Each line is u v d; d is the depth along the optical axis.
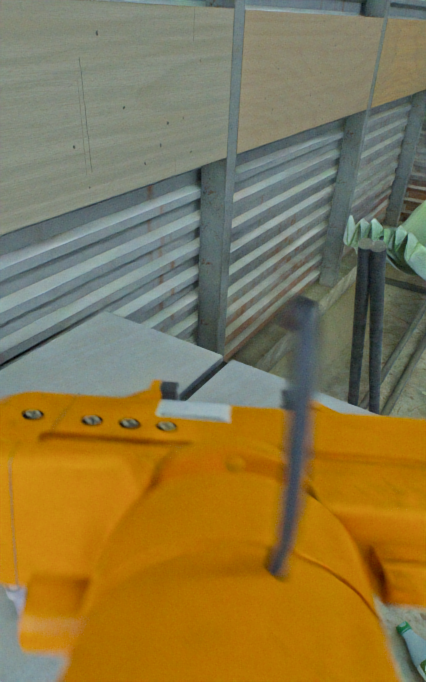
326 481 0.169
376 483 0.170
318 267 2.557
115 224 1.140
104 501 0.160
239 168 1.555
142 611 0.096
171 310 1.477
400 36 2.142
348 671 0.086
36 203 0.841
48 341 1.115
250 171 1.590
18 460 0.158
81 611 0.124
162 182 1.270
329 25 1.542
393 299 2.716
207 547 0.108
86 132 0.881
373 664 0.092
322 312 2.520
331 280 2.525
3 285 0.965
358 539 0.160
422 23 2.348
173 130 1.079
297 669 0.082
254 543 0.109
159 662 0.083
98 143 0.913
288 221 1.985
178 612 0.092
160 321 1.431
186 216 1.404
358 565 0.126
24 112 0.767
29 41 0.736
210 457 0.163
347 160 2.219
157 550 0.111
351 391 1.536
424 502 0.162
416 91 2.655
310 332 0.080
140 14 0.897
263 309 2.063
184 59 1.035
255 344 2.079
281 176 1.819
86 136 0.884
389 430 0.209
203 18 1.043
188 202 1.354
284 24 1.320
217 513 0.118
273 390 0.809
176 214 1.365
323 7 1.692
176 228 1.352
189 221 1.398
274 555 0.096
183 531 0.114
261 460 0.163
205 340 1.632
